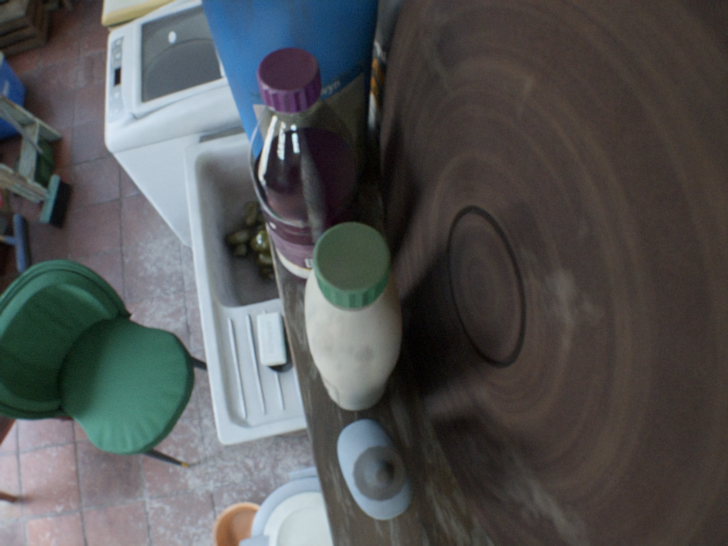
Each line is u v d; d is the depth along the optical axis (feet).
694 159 0.377
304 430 5.423
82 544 5.631
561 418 0.666
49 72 8.799
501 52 0.645
